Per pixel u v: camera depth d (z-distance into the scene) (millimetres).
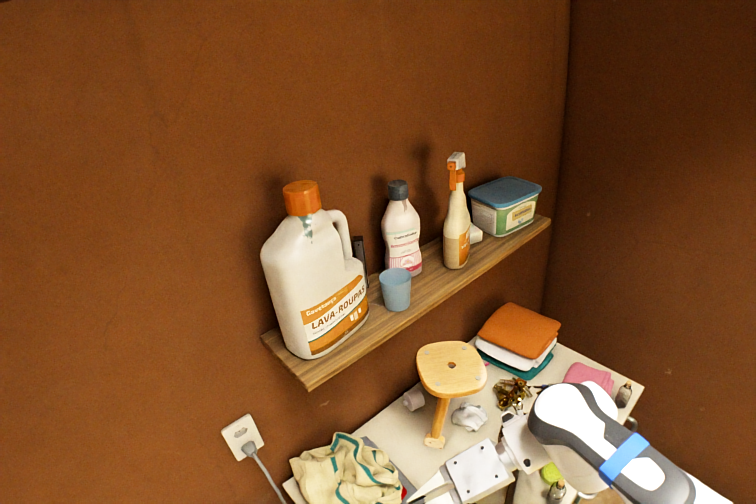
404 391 1260
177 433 740
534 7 1057
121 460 668
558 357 1298
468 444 1058
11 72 390
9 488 520
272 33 614
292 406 940
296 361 734
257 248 738
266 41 612
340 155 794
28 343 503
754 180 971
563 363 1272
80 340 561
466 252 946
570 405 480
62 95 444
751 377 1155
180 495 790
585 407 470
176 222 618
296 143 719
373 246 945
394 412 1178
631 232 1357
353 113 780
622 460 382
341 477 899
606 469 386
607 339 1606
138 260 593
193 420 758
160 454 726
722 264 1133
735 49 876
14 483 525
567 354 1304
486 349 1292
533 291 1702
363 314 796
